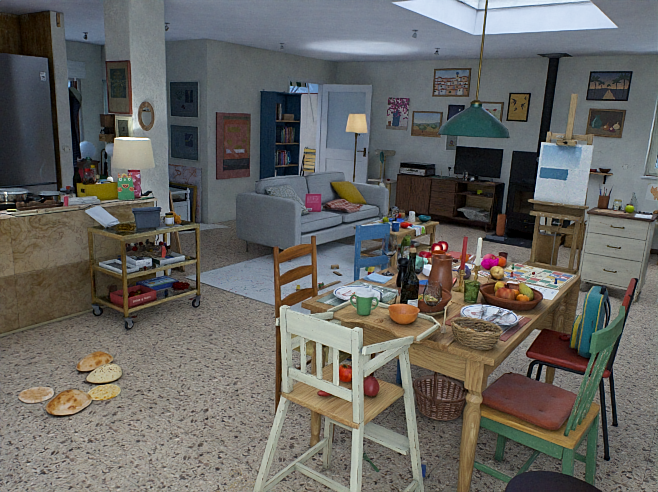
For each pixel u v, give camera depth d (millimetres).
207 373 3318
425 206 8413
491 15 5660
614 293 5298
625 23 4800
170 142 7821
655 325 4480
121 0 4446
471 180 7990
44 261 3857
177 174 7822
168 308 4366
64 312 4046
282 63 8331
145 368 3346
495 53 7277
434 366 2131
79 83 8354
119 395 3020
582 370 2618
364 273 5570
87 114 8496
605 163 7220
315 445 2337
